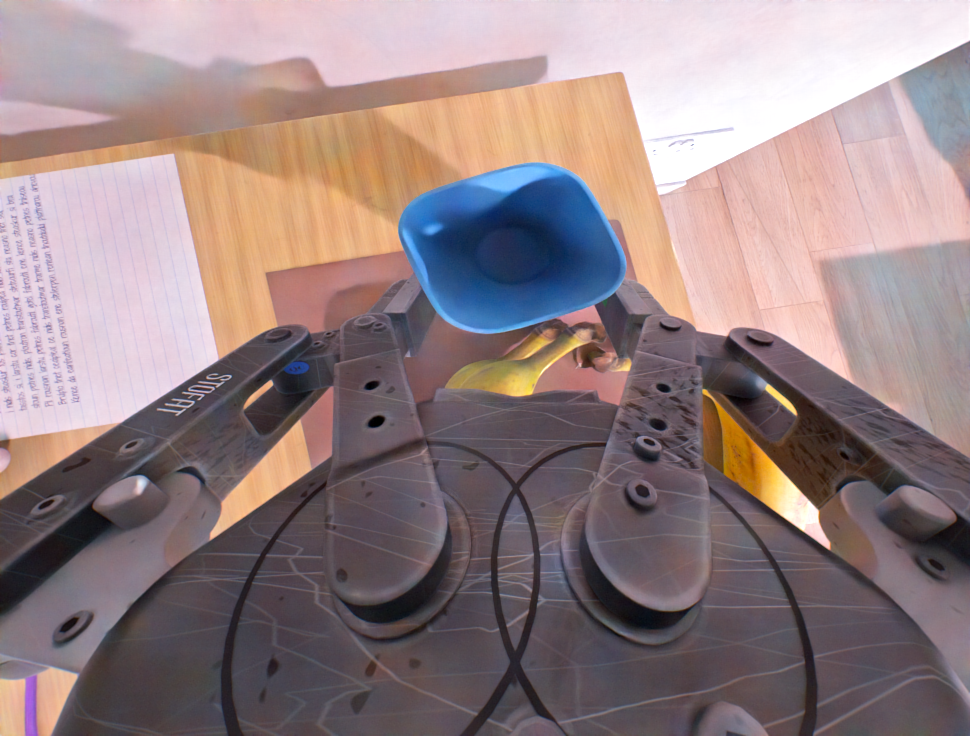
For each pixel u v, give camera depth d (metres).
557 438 0.053
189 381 0.065
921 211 0.968
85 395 0.202
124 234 0.206
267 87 0.236
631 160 0.208
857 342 0.951
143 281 0.205
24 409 0.201
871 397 0.060
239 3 0.167
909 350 0.949
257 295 0.205
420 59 0.230
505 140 0.209
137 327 0.204
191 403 0.059
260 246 0.206
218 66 0.208
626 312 0.093
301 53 0.208
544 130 0.209
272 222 0.207
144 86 0.216
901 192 0.971
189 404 0.059
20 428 0.201
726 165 0.977
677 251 0.966
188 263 0.205
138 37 0.178
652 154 0.538
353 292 0.204
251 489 0.199
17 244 0.206
